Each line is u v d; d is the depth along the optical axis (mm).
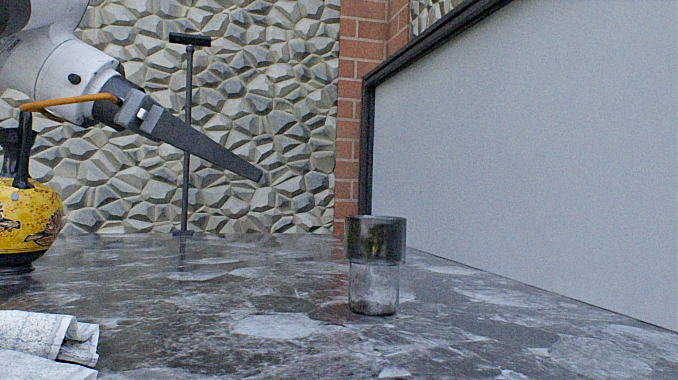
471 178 1005
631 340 524
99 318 536
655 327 585
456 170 1067
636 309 618
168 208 1590
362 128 1628
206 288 701
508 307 648
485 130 961
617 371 429
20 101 1491
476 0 953
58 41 522
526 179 832
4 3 419
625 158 639
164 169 1589
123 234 1426
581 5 727
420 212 1242
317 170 1717
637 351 488
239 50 1655
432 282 803
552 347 485
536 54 821
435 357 440
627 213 633
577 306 673
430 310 612
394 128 1444
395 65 1352
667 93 587
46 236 788
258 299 640
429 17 1451
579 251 711
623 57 649
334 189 1731
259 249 1153
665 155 586
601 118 680
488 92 957
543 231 786
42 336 338
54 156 1511
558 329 552
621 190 643
